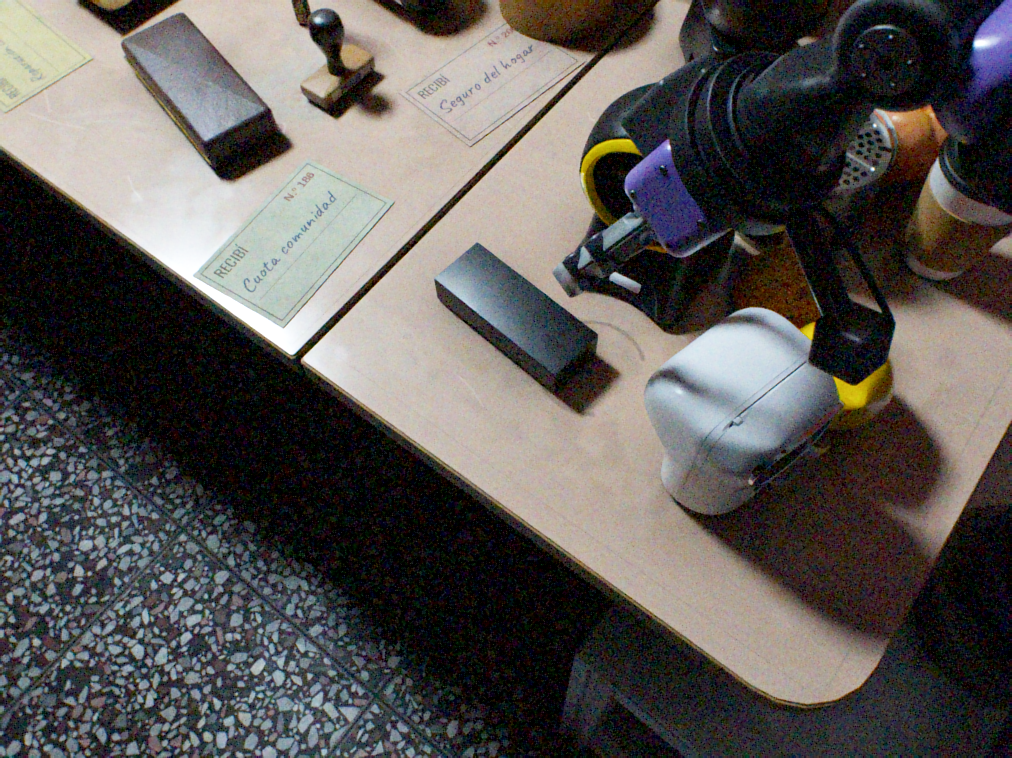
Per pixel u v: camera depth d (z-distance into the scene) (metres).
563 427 0.541
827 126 0.277
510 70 0.694
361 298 0.602
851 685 0.463
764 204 0.315
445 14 0.731
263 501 1.324
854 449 0.528
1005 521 0.585
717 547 0.501
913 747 0.610
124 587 1.267
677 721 0.624
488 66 0.697
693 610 0.485
